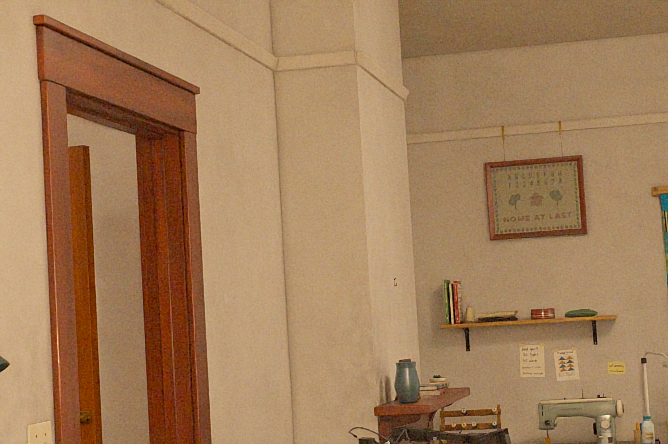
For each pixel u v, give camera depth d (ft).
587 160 24.887
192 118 14.116
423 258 25.431
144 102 12.800
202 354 13.893
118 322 14.745
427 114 25.565
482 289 25.165
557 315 24.848
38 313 10.460
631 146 24.733
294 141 17.503
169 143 13.865
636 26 24.042
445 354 25.244
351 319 17.216
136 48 12.887
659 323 24.456
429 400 17.566
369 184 17.635
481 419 25.037
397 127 19.896
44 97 10.754
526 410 24.872
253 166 16.395
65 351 10.723
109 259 14.807
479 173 25.295
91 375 14.046
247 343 15.648
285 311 17.325
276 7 17.653
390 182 19.058
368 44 18.233
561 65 25.083
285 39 17.604
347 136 17.358
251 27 16.740
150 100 12.959
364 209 17.258
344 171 17.341
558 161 24.883
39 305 10.486
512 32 23.948
